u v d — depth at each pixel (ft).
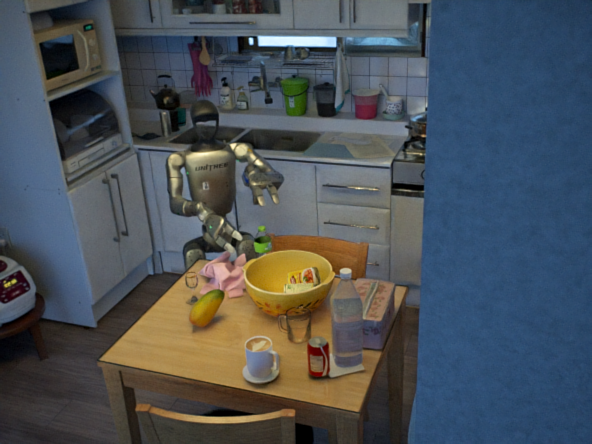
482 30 0.555
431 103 0.596
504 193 0.609
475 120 0.589
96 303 11.596
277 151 11.292
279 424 5.415
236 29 11.356
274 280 7.829
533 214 0.608
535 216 0.608
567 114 0.560
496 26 0.549
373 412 9.291
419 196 10.552
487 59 0.563
